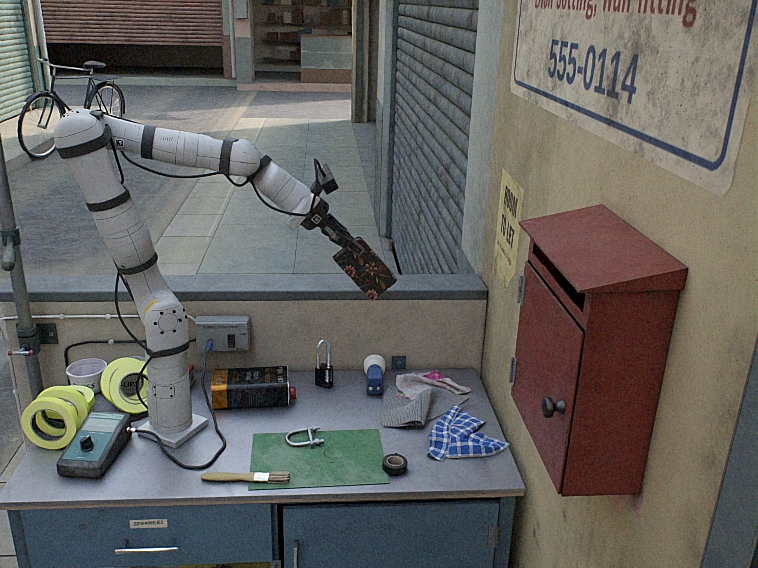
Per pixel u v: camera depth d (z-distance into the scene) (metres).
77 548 1.512
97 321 1.898
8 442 2.960
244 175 1.475
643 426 0.977
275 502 1.502
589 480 1.005
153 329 1.548
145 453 1.614
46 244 5.276
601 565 1.166
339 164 8.081
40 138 8.308
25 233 5.501
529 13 1.557
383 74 5.251
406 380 1.909
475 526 1.579
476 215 2.102
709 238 0.837
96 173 1.390
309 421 1.754
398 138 5.054
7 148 7.739
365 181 7.361
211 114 11.208
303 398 1.854
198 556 1.544
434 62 3.415
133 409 1.739
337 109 12.081
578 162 1.264
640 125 1.016
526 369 1.167
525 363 1.172
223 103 12.380
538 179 1.498
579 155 1.259
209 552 1.542
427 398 1.799
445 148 3.118
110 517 1.489
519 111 1.641
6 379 3.437
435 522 1.567
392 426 1.737
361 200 6.663
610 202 1.125
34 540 1.496
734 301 0.787
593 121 1.192
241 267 4.937
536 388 1.113
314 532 1.552
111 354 1.937
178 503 1.484
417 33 4.102
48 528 1.488
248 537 1.535
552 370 1.035
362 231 5.775
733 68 0.786
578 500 1.270
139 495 1.479
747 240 0.763
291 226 1.508
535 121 1.518
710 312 0.836
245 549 1.547
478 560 1.616
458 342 2.003
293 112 11.636
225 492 1.495
